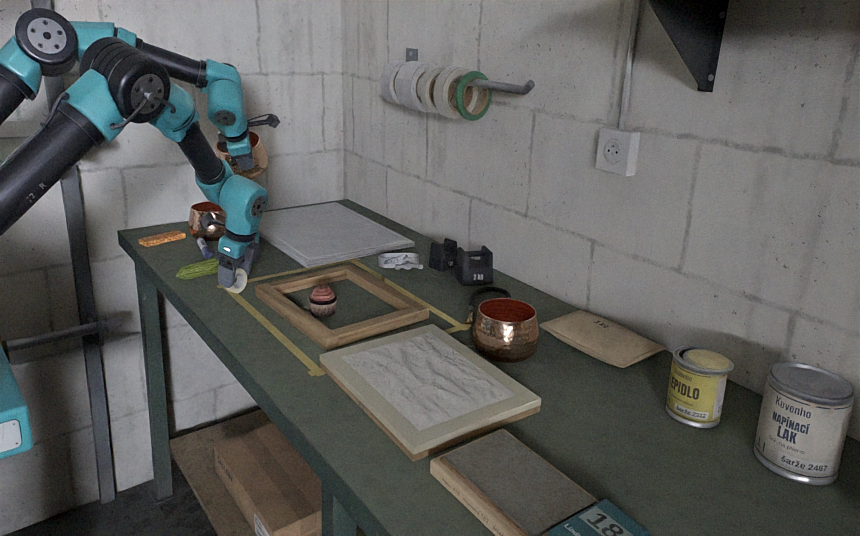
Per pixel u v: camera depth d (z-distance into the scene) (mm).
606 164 1462
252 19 2167
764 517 973
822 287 1177
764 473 1065
